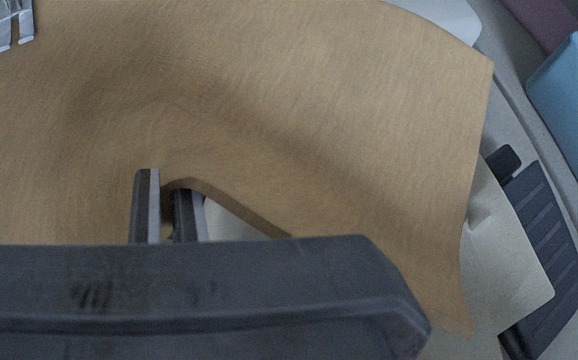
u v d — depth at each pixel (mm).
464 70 246
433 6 261
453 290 158
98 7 216
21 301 76
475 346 247
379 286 95
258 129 210
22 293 78
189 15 220
